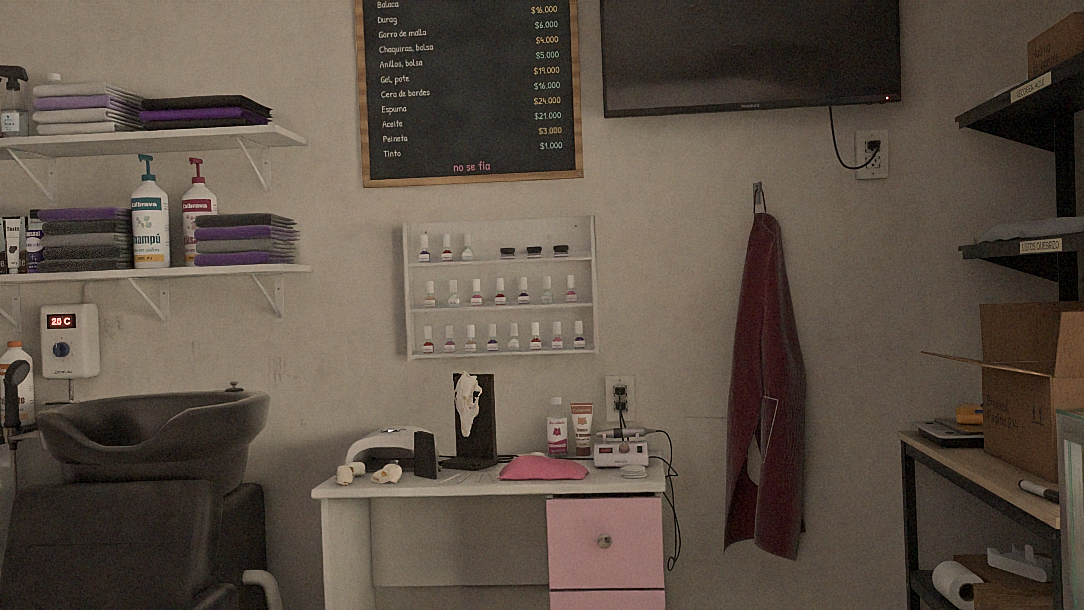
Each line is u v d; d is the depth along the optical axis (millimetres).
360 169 2647
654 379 2587
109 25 2701
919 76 2512
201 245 2439
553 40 2585
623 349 2592
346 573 2397
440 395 2639
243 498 2494
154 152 2686
